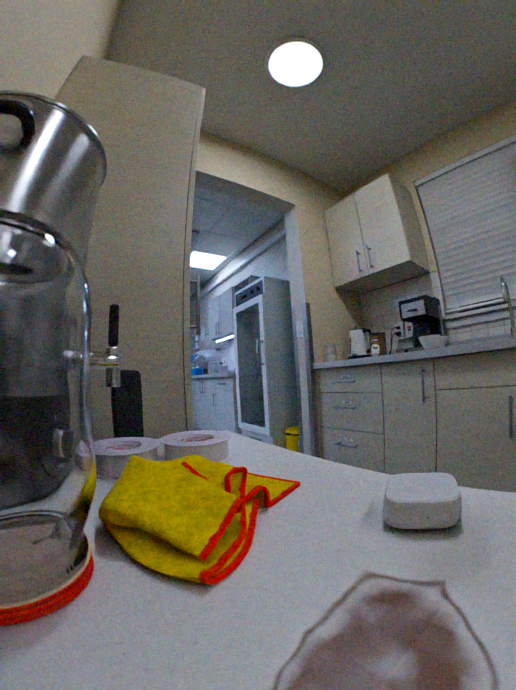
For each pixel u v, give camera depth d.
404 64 0.937
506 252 1.217
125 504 0.132
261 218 3.044
